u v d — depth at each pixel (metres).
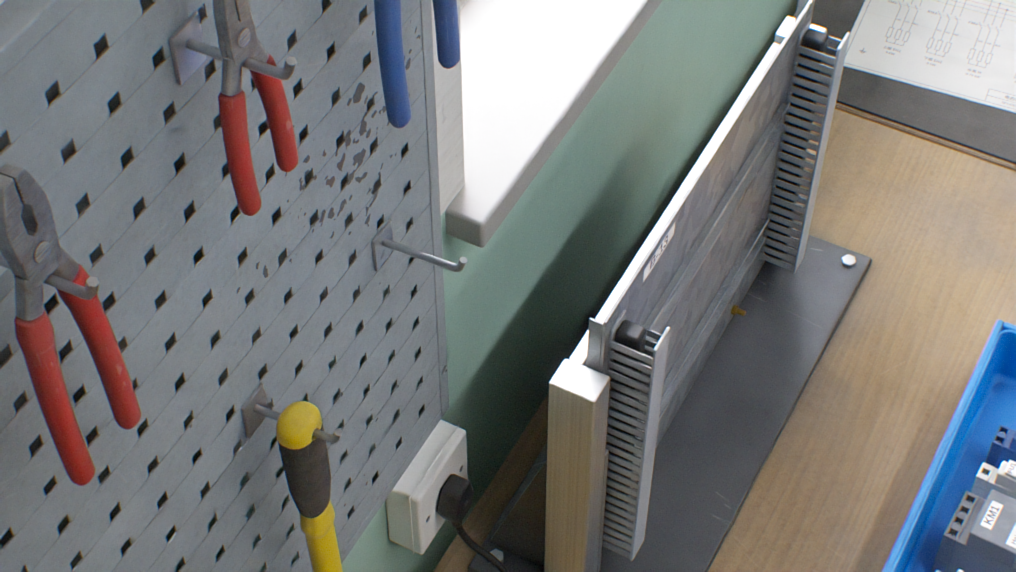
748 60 2.142
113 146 0.896
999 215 1.948
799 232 1.831
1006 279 1.887
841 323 1.849
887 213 1.950
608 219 1.842
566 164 1.646
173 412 1.063
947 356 1.820
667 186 2.012
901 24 2.151
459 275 1.492
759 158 1.650
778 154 1.733
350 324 1.263
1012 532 1.573
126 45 0.874
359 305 1.265
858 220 1.943
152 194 0.949
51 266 0.809
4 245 0.781
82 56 0.844
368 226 1.228
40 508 0.962
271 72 0.900
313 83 1.073
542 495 1.557
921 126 2.039
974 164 1.999
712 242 1.582
